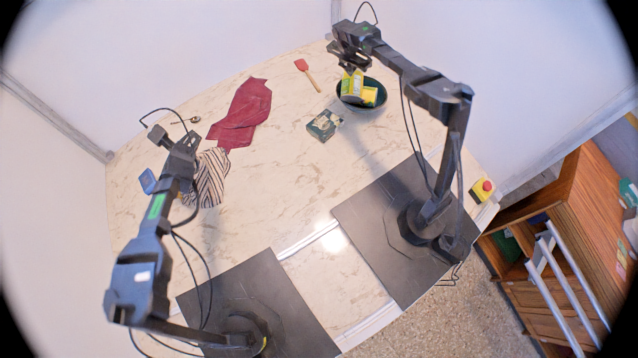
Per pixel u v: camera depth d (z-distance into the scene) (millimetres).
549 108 359
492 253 1071
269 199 691
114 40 477
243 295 534
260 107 855
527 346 804
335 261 601
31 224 275
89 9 337
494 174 666
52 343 187
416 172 688
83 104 539
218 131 813
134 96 706
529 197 815
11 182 244
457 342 946
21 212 254
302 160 750
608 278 313
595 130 238
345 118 826
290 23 908
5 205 213
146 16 499
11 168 252
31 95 338
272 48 982
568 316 500
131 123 786
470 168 716
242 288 543
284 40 978
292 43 1020
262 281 553
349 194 691
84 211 524
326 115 786
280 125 819
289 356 451
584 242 407
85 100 536
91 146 662
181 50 708
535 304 719
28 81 311
